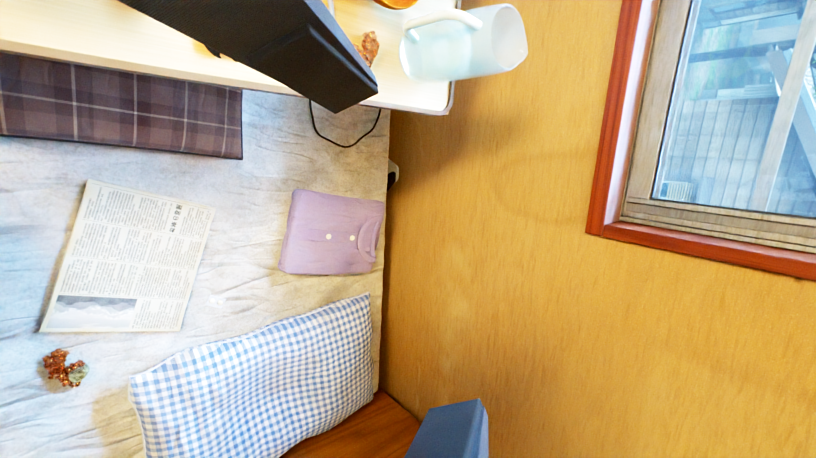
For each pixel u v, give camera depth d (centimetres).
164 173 71.1
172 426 71.8
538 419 88.3
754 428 59.3
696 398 64.4
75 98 54.1
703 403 63.8
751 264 56.1
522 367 90.3
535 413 88.8
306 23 6.4
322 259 92.6
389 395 133.5
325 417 93.9
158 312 73.8
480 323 98.9
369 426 111.1
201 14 5.5
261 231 86.1
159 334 75.6
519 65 83.2
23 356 63.0
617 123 67.8
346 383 96.5
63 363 65.7
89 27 34.4
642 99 71.7
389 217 123.3
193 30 5.8
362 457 99.9
